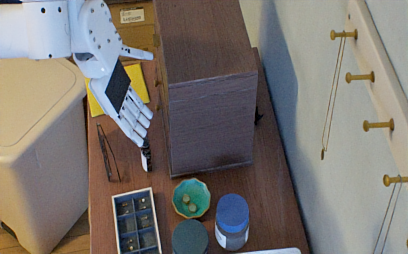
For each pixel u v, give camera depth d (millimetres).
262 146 1457
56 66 2099
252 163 1420
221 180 1399
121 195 1347
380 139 891
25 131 1933
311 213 1302
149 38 2523
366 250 992
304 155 1315
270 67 1574
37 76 2071
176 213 1348
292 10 1312
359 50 900
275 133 1480
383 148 883
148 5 2542
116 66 1231
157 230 1295
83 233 2364
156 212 1349
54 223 2260
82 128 2175
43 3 1035
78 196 2334
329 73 1096
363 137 957
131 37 2505
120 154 1443
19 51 1066
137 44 2532
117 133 1480
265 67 1636
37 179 2056
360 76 851
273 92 1564
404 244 844
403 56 794
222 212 1258
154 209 1326
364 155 960
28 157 1966
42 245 2258
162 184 1393
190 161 1379
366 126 795
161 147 1455
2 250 2325
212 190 1383
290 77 1377
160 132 1482
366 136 944
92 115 1508
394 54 820
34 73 2079
